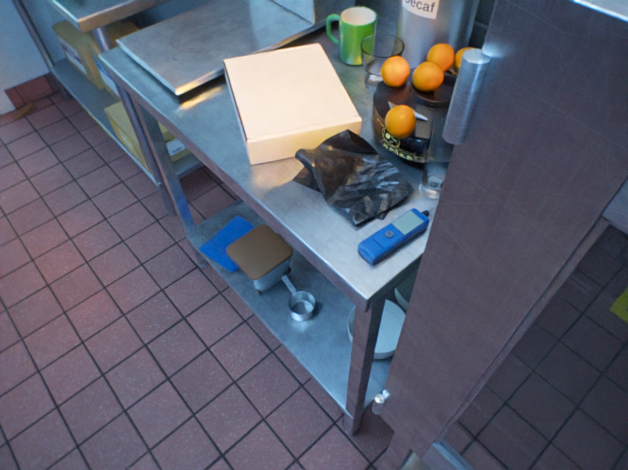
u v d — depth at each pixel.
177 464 1.357
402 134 0.725
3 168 2.153
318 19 1.088
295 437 1.397
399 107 0.720
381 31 1.118
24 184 2.085
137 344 1.594
